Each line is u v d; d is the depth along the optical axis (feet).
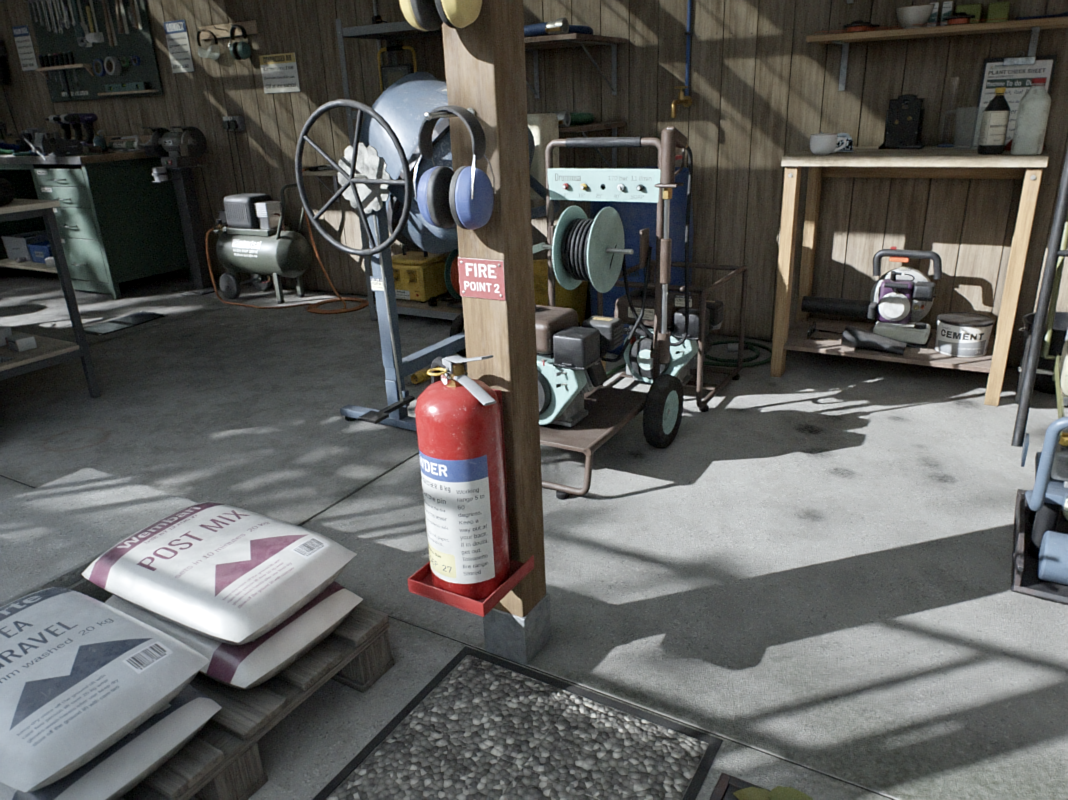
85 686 3.903
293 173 16.125
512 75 4.243
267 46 15.359
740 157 11.547
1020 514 6.667
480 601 4.760
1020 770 4.482
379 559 6.836
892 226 10.828
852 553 6.629
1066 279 10.020
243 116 16.305
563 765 4.611
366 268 14.090
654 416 8.299
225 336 13.834
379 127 9.052
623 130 12.307
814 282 11.605
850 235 11.139
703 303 9.027
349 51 14.425
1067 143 9.555
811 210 11.058
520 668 5.444
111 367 12.391
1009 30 9.231
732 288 12.264
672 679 5.291
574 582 6.395
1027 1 9.297
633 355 9.906
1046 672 5.211
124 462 8.968
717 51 11.221
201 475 8.565
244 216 15.673
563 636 5.759
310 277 16.877
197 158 17.430
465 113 4.020
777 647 5.552
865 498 7.501
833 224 11.206
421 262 13.853
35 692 3.874
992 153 8.737
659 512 7.408
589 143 8.259
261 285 17.147
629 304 8.874
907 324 10.408
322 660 4.953
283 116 15.750
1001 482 7.690
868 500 7.463
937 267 10.110
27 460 9.131
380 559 6.836
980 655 5.391
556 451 8.779
